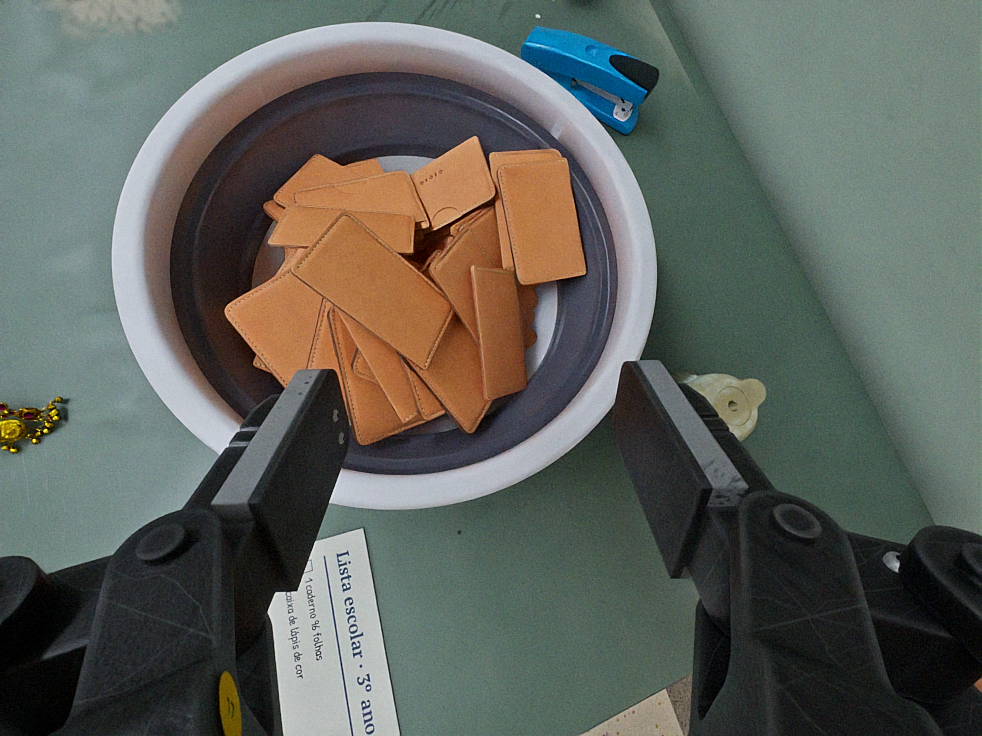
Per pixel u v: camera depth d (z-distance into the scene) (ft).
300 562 0.237
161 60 1.332
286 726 0.966
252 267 1.128
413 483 0.788
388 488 0.778
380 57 1.072
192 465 1.071
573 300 1.179
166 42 1.350
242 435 0.254
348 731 0.982
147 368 0.764
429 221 1.152
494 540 1.140
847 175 1.384
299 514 0.238
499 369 1.019
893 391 1.437
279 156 1.111
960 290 1.202
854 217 1.399
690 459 0.214
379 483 0.779
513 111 1.160
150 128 1.271
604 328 1.055
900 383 1.410
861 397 1.436
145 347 0.772
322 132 1.150
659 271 1.432
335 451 0.298
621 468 1.244
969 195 1.130
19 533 0.981
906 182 1.247
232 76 0.935
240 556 0.189
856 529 1.315
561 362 1.101
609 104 1.527
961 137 1.114
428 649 1.054
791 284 1.506
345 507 1.103
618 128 1.531
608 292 1.086
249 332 0.910
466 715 1.032
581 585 1.147
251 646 0.199
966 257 1.170
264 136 1.054
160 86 1.309
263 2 1.445
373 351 0.890
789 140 1.523
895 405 1.444
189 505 0.210
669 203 1.508
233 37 1.393
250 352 1.018
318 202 1.089
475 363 1.014
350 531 1.088
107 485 1.031
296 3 1.465
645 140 1.562
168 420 1.087
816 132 1.434
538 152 1.129
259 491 0.200
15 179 1.173
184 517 0.185
